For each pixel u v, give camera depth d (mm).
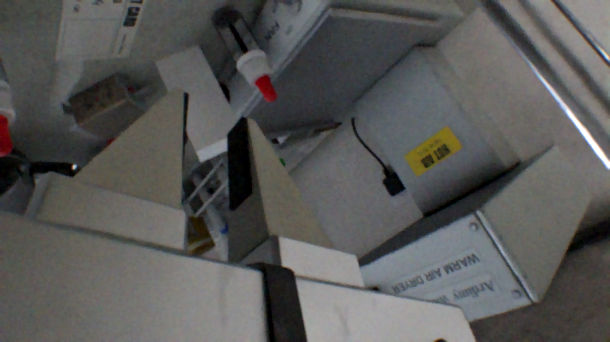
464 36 645
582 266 435
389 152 489
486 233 240
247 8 334
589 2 510
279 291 67
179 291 57
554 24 546
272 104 386
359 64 406
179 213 80
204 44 349
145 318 51
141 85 355
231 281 64
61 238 51
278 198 110
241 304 62
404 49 433
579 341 294
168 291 56
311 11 290
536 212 282
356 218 873
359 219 867
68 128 355
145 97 346
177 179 91
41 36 250
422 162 458
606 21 499
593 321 310
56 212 64
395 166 486
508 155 415
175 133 103
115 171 81
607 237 472
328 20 298
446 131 431
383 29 360
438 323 90
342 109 514
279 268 71
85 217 67
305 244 97
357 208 867
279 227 101
